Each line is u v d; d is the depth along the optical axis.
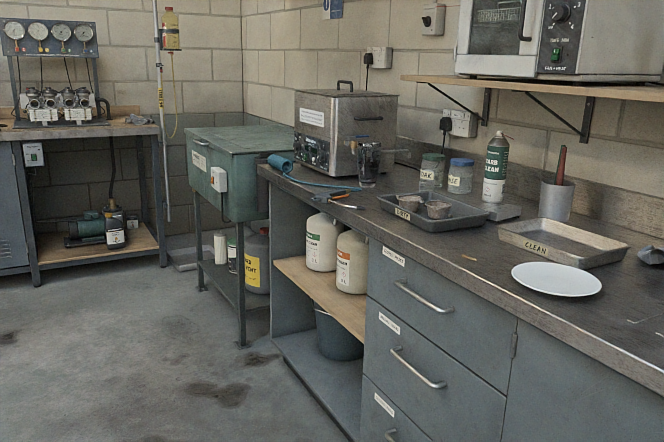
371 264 1.508
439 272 1.199
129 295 3.034
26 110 2.979
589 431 0.927
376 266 1.485
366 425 1.649
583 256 1.114
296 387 2.232
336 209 1.596
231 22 3.835
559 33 1.183
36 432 1.933
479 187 1.851
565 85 1.219
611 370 0.875
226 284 2.778
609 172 1.480
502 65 1.339
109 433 1.937
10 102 3.332
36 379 2.242
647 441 0.834
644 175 1.395
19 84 3.329
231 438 1.927
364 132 1.906
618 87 1.185
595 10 1.133
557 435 0.991
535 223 1.375
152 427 1.973
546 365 0.994
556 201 1.445
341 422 1.848
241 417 2.040
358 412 1.899
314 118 1.954
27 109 3.144
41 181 3.533
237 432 1.959
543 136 1.661
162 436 1.929
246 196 2.307
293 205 2.248
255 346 2.538
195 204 2.984
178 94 3.796
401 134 2.312
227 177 2.318
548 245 1.176
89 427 1.965
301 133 2.065
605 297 1.008
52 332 2.617
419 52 2.146
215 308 2.905
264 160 2.194
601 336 0.864
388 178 1.954
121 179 3.770
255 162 2.224
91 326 2.683
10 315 2.773
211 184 2.409
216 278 2.849
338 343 2.178
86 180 3.662
